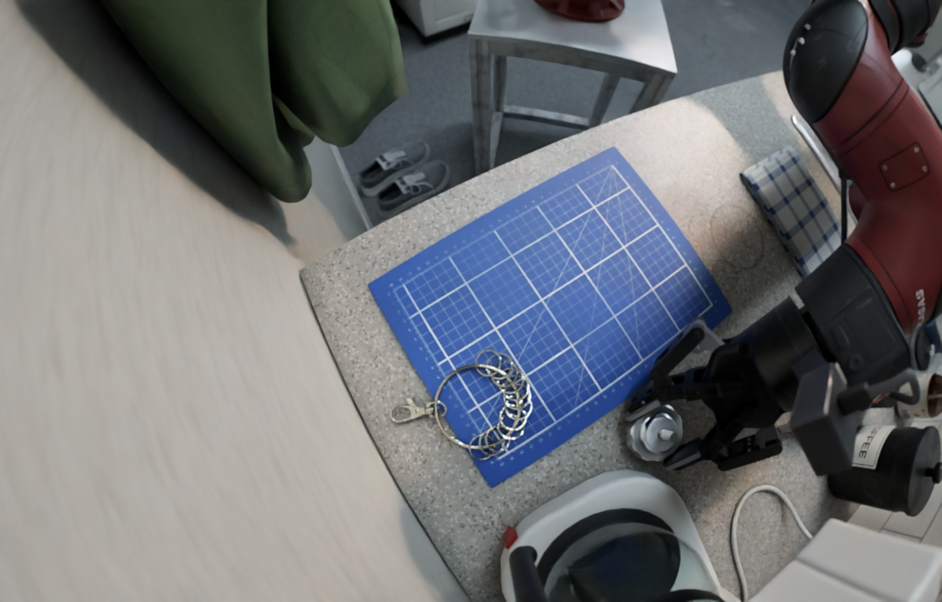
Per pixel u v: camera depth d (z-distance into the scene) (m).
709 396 0.244
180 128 0.201
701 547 0.257
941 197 0.090
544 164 0.371
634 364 0.328
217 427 0.138
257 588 0.101
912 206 0.110
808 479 0.298
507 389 0.324
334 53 0.223
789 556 0.279
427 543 0.297
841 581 0.063
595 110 1.163
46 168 0.069
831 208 0.353
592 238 0.351
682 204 0.362
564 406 0.321
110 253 0.106
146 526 0.072
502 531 0.303
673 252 0.348
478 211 0.361
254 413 0.174
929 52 1.273
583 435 0.319
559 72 1.477
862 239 0.152
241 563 0.103
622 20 0.584
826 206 0.351
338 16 0.198
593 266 0.346
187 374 0.134
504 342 0.333
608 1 0.566
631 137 0.379
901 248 0.122
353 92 0.267
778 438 0.226
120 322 0.102
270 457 0.167
